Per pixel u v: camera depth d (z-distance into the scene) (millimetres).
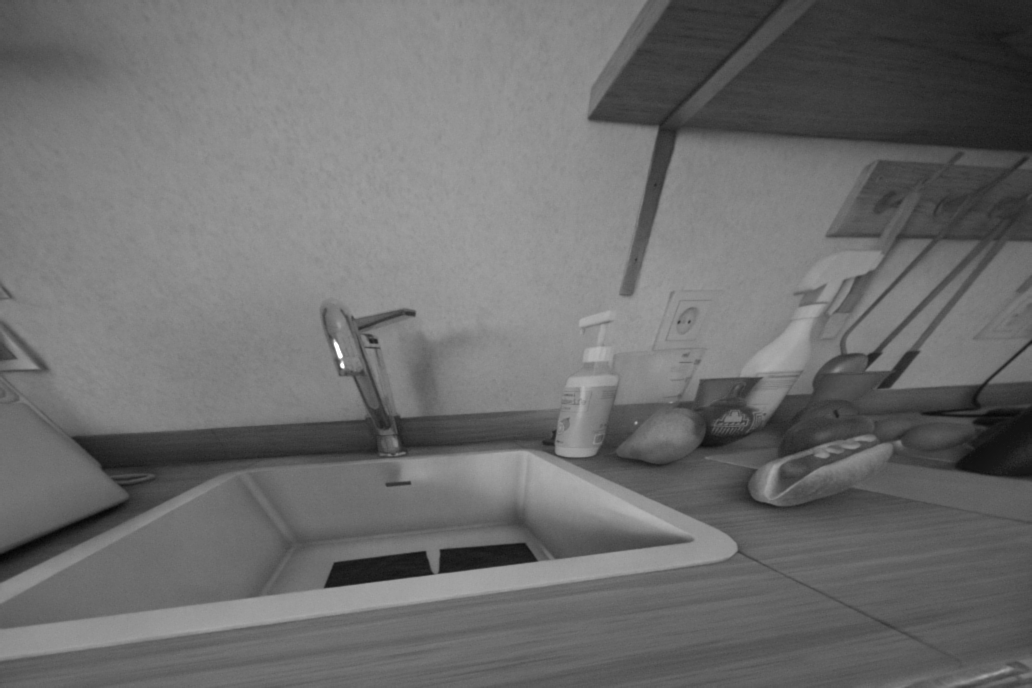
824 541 187
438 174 322
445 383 476
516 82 290
